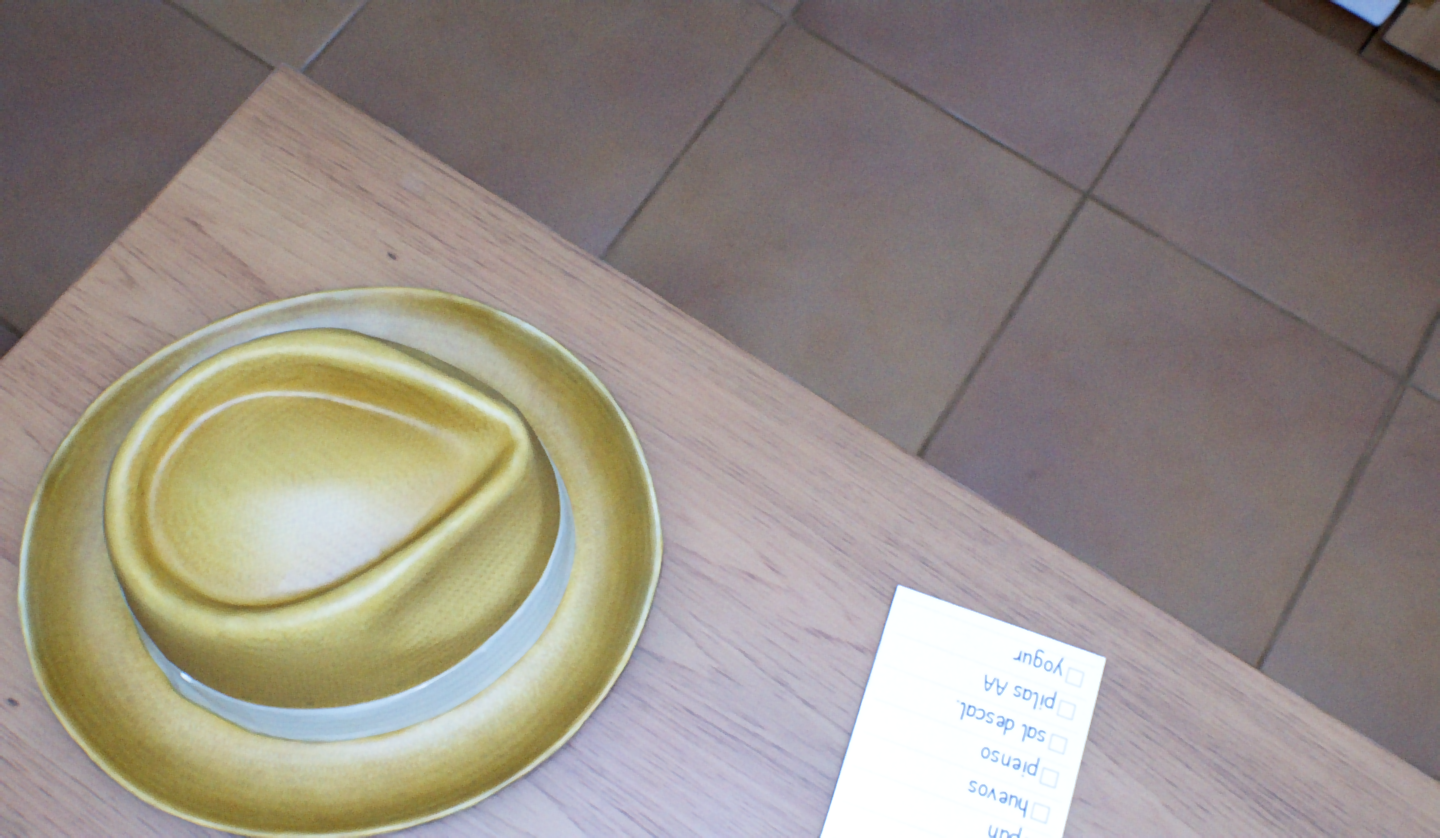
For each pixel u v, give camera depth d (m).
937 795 0.701
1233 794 0.716
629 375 0.767
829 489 0.754
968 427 1.608
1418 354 1.689
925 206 1.701
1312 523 1.601
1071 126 1.756
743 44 1.758
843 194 1.697
